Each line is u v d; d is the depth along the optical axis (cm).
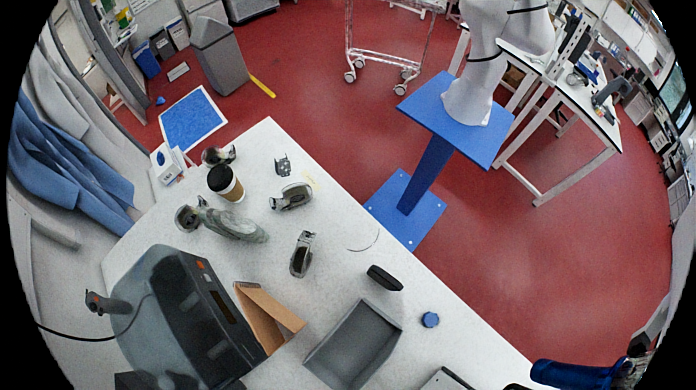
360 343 36.4
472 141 59.6
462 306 39.7
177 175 111.1
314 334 37.3
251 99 197.0
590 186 157.8
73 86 39.1
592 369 5.8
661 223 126.3
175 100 203.5
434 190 153.1
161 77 233.9
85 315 21.3
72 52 119.3
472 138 60.2
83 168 42.2
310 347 36.0
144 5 177.6
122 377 14.4
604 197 151.5
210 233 46.2
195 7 218.1
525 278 120.9
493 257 129.4
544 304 110.2
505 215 143.9
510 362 32.3
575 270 119.2
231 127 179.6
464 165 164.0
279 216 49.0
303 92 200.5
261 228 42.8
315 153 166.3
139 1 165.1
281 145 58.5
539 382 10.5
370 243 46.5
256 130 61.1
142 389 15.6
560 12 280.1
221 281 41.2
